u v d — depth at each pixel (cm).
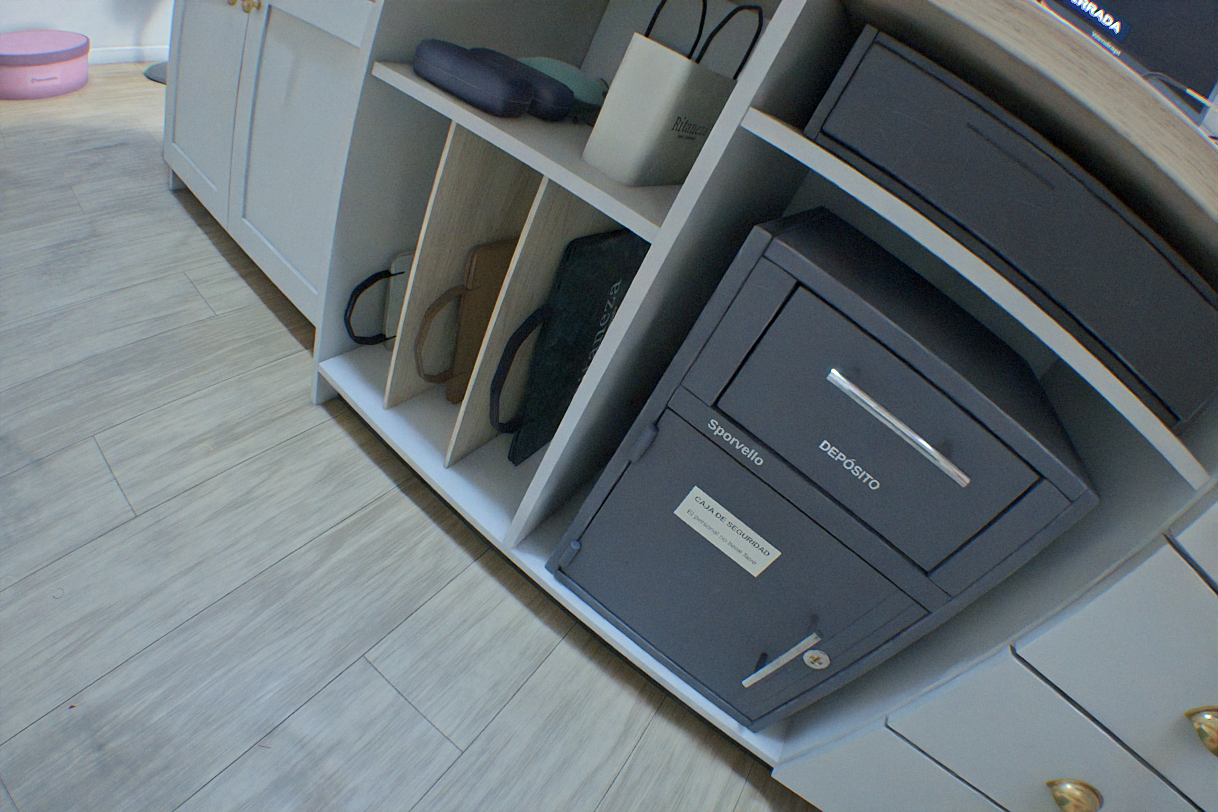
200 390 81.5
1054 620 39.2
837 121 36.4
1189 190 22.2
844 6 40.1
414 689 64.6
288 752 51.2
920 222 36.4
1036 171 30.4
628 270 84.7
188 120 98.2
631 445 59.6
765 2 59.3
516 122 57.1
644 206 51.2
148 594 55.2
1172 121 21.3
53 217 89.5
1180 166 22.0
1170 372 29.3
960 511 43.7
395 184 74.9
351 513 79.9
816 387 46.9
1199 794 33.0
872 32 33.3
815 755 59.8
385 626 69.3
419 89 55.3
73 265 84.1
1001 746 45.2
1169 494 33.3
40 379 65.1
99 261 88.6
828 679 58.3
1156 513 33.8
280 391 90.1
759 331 47.6
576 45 85.2
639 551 65.5
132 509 61.5
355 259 78.1
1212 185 21.1
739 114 39.7
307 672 59.5
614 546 67.3
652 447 58.6
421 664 67.6
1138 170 26.2
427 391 92.3
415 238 87.0
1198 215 23.4
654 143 51.7
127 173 113.3
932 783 51.6
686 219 45.5
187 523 64.9
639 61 48.0
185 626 55.2
